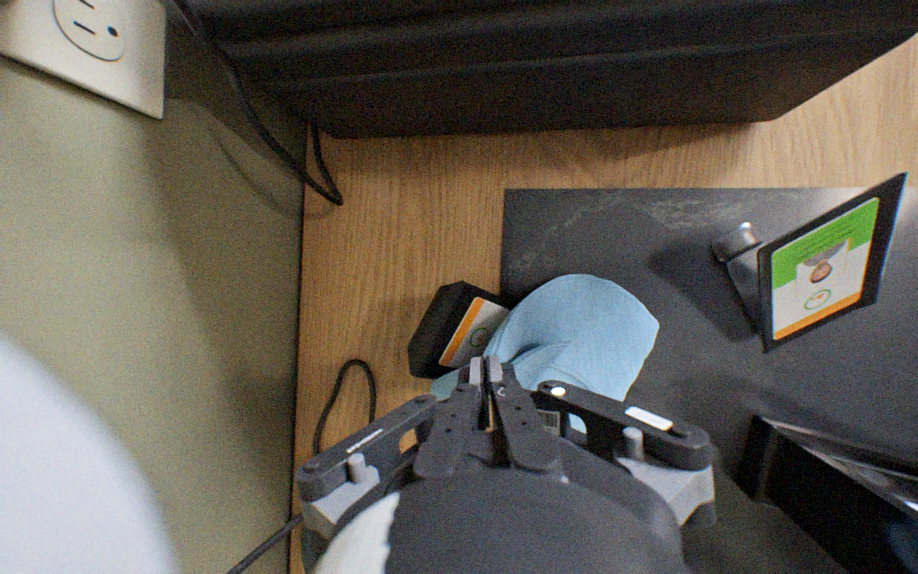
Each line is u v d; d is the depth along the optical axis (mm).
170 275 221
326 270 328
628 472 95
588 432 116
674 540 69
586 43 166
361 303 320
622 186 269
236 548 287
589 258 273
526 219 284
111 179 187
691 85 198
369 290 318
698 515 91
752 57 171
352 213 321
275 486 330
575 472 88
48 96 161
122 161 192
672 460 92
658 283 262
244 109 195
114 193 189
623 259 268
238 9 158
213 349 255
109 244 188
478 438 109
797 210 242
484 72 196
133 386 203
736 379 251
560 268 278
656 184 264
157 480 220
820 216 169
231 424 275
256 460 304
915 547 149
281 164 316
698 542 258
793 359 243
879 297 232
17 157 153
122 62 185
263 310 303
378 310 316
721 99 211
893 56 231
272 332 315
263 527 317
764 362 247
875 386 233
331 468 105
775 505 227
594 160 273
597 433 112
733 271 250
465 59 184
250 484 298
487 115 249
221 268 259
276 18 161
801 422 243
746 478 242
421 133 288
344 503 99
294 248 339
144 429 211
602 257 271
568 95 215
